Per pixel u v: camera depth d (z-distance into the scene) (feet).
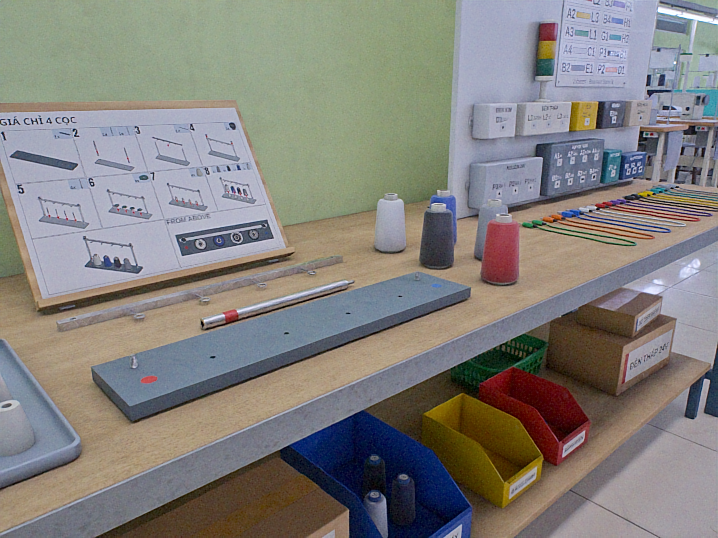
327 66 4.506
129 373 2.010
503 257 3.063
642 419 5.175
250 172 3.625
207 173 3.444
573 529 4.787
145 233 3.104
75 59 3.324
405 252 3.749
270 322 2.451
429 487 3.986
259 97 4.169
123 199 3.095
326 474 3.663
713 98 22.678
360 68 4.728
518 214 4.893
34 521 1.422
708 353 7.982
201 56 3.816
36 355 2.294
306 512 3.092
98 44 3.387
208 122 3.566
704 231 4.339
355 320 2.473
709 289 10.540
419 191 5.535
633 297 6.005
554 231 4.269
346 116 4.740
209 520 3.034
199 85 3.850
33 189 2.848
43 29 3.187
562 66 5.215
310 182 4.642
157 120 3.367
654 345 5.858
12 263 3.337
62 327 2.516
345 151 4.815
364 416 4.384
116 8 3.410
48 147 2.956
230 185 3.509
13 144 2.863
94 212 2.983
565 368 5.949
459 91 4.370
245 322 2.451
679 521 4.876
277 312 2.561
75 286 2.814
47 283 2.746
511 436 4.498
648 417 5.223
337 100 4.643
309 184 4.640
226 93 3.992
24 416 1.675
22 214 2.782
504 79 4.706
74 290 2.805
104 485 1.545
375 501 3.649
